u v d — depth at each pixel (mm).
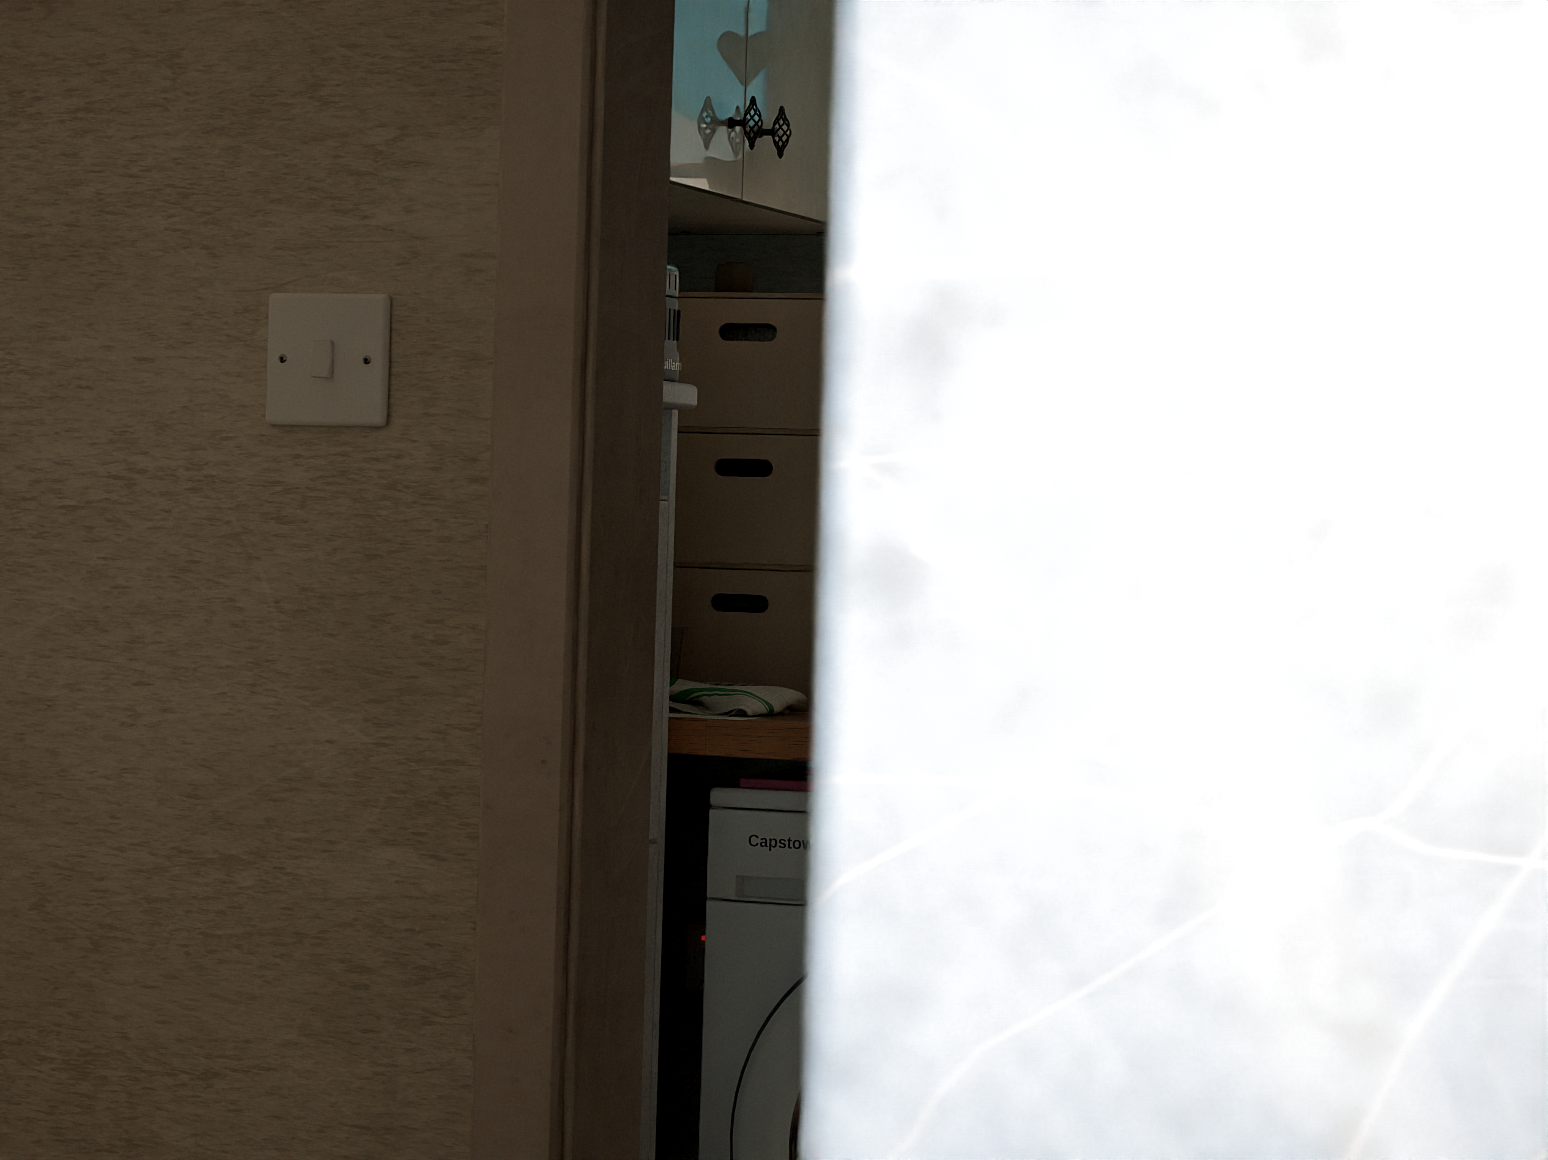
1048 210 138
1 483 2619
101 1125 2595
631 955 2571
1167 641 137
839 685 141
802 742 4300
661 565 4178
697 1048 5036
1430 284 134
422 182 2517
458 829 2509
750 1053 4367
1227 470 136
